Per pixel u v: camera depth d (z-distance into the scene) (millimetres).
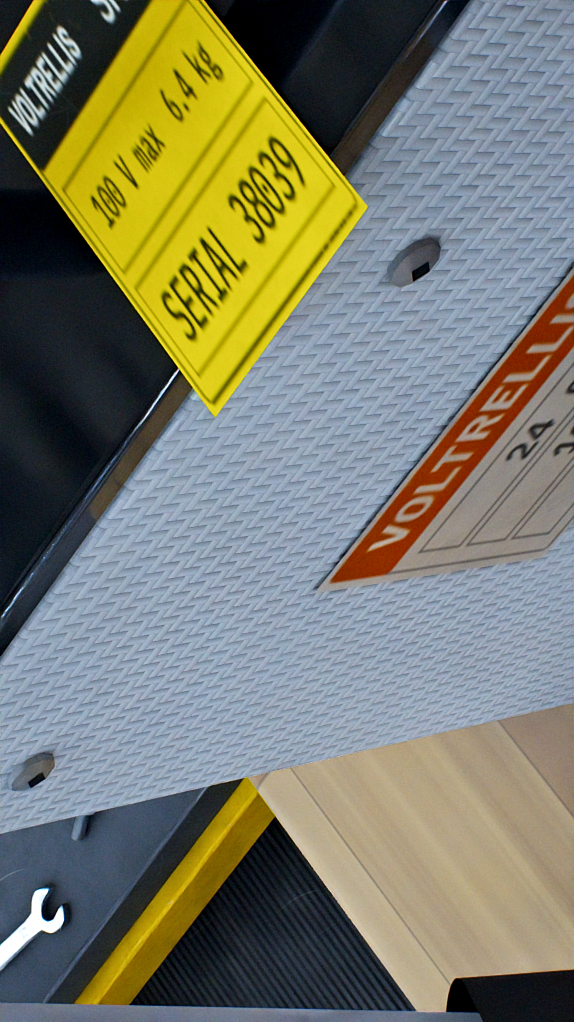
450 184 288
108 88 288
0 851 1681
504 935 481
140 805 1595
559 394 347
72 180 293
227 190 278
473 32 267
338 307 295
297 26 287
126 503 303
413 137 276
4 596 325
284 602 349
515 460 355
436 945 492
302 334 295
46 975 1662
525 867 477
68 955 1647
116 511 303
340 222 268
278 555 337
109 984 1631
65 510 317
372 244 289
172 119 283
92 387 312
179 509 311
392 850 497
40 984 1666
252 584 339
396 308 303
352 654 377
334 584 353
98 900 1625
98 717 344
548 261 316
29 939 1661
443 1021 118
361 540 347
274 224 274
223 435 303
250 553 332
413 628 382
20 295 319
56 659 324
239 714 370
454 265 303
